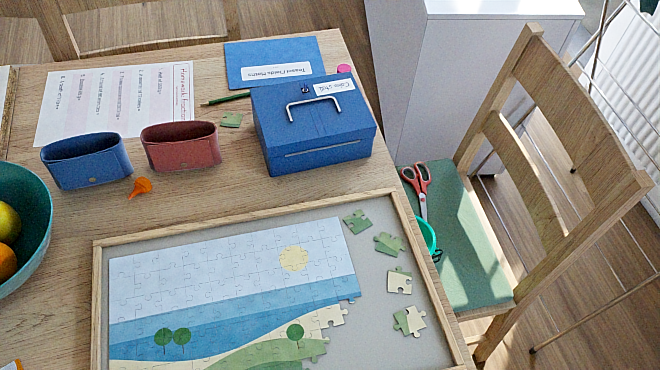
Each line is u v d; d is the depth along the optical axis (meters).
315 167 0.954
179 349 0.741
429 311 0.796
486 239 1.205
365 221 0.884
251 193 0.919
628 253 1.758
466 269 1.155
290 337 0.759
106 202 0.893
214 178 0.934
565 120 0.976
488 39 1.392
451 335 0.766
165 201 0.900
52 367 0.727
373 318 0.785
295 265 0.829
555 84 0.991
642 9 1.083
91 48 2.242
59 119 0.999
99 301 0.772
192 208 0.894
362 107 0.936
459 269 1.155
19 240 0.826
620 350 1.556
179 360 0.732
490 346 1.392
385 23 1.924
